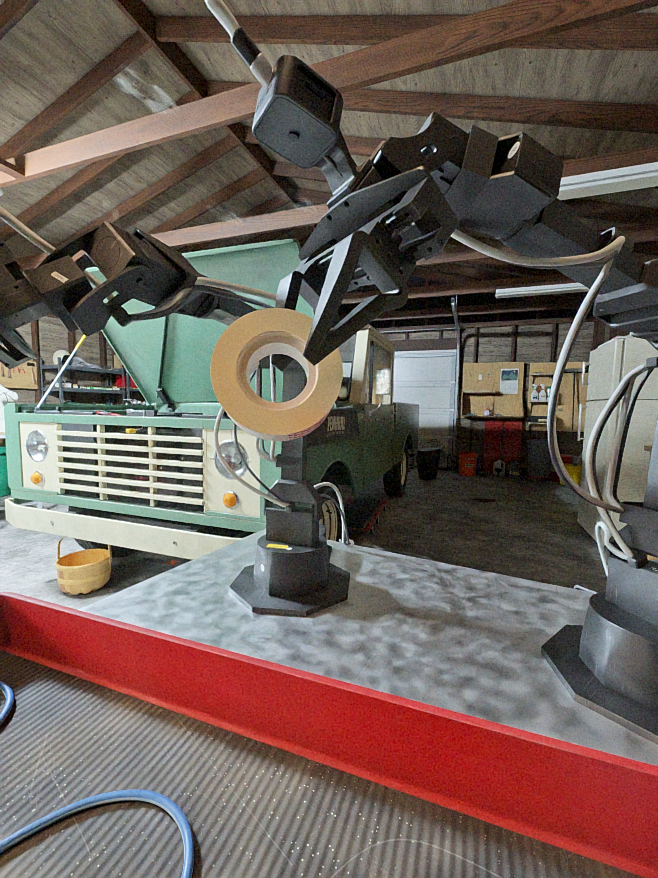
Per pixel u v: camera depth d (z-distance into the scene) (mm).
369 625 569
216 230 3519
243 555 827
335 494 2380
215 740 296
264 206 5408
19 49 2954
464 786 249
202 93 3477
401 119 3291
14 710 322
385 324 7422
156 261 326
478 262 5638
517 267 5471
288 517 668
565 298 6341
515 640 537
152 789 258
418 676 462
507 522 3811
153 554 2863
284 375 666
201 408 2988
